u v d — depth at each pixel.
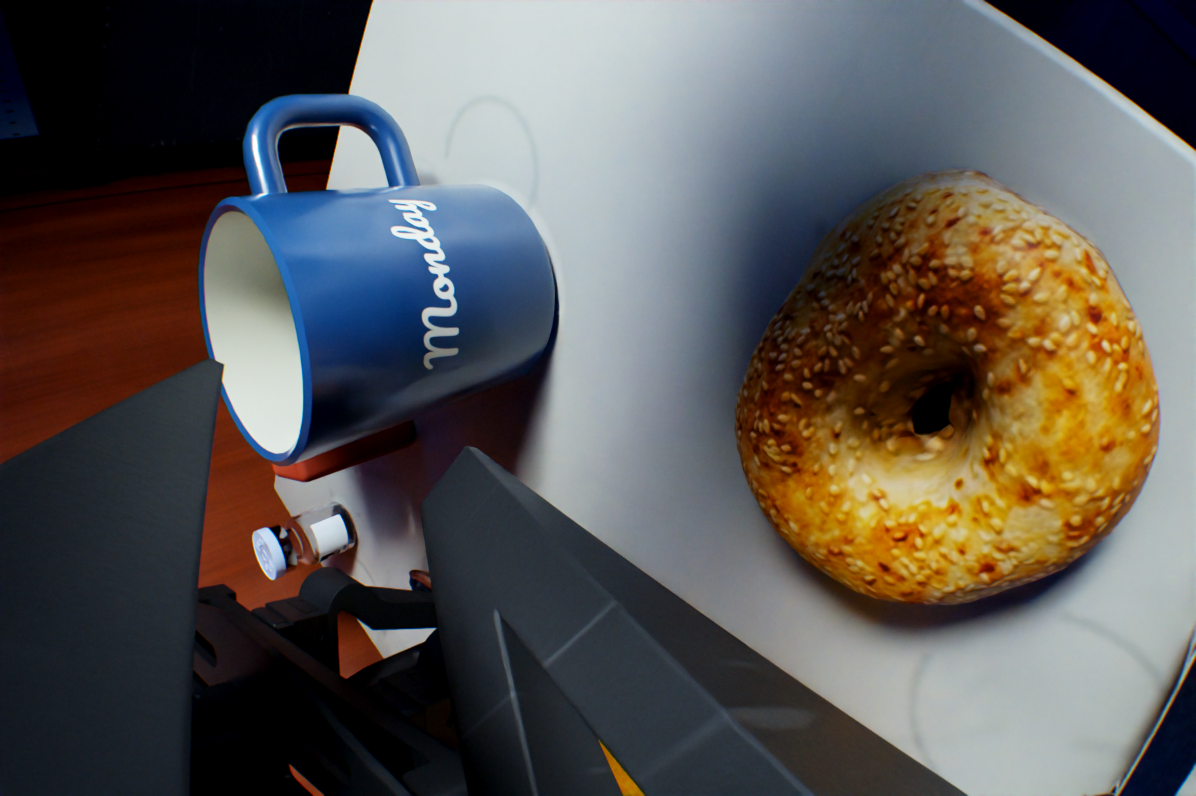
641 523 0.239
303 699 0.148
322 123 0.223
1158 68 0.665
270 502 0.486
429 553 0.076
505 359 0.230
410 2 0.255
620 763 0.051
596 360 0.235
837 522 0.152
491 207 0.226
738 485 0.209
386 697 0.166
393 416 0.208
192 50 0.606
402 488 0.341
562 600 0.060
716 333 0.201
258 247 0.219
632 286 0.218
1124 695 0.143
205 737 0.149
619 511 0.245
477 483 0.073
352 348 0.181
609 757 0.183
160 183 0.681
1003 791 0.170
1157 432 0.112
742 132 0.180
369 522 0.374
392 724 0.155
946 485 0.138
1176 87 0.657
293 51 0.683
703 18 0.179
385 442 0.305
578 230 0.226
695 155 0.192
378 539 0.372
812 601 0.200
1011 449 0.122
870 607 0.188
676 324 0.210
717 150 0.187
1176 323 0.123
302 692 0.148
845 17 0.154
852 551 0.151
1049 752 0.159
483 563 0.069
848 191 0.166
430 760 0.142
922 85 0.147
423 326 0.197
